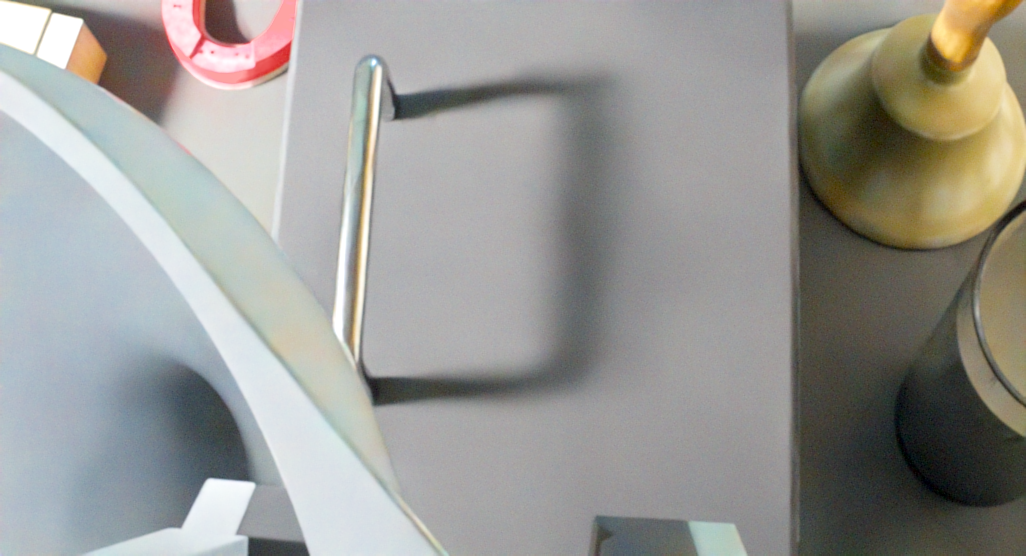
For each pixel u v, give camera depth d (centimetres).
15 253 20.9
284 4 55.0
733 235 41.6
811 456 50.3
